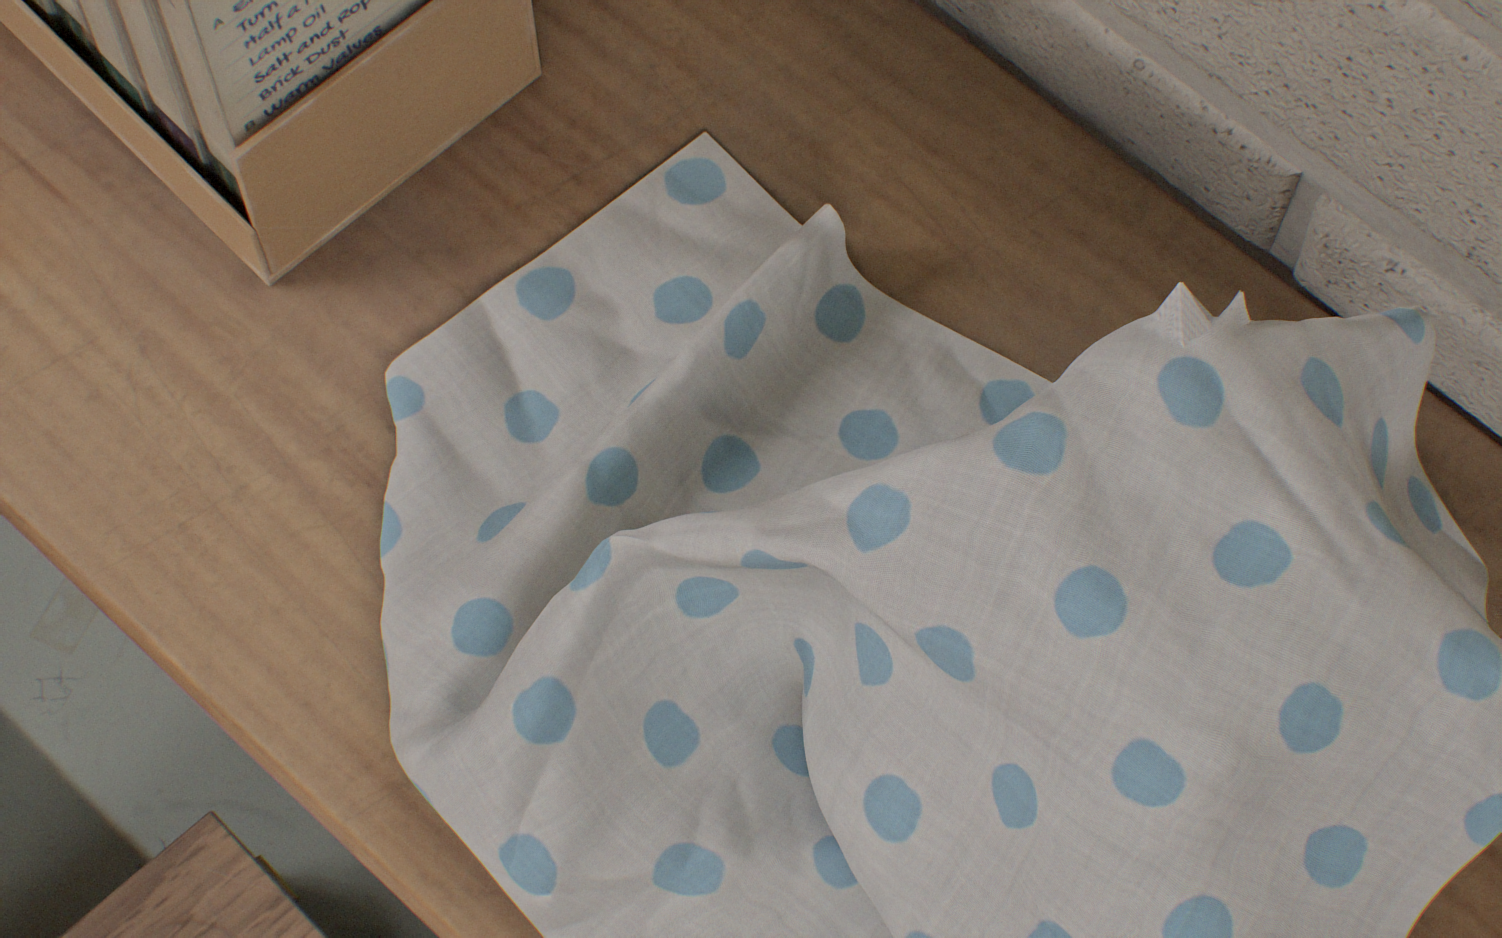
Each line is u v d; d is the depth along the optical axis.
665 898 0.537
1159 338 0.504
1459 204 0.559
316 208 0.609
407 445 0.591
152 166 0.627
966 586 0.494
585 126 0.635
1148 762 0.480
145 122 0.610
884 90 0.638
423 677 0.560
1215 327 0.503
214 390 0.607
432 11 0.589
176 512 0.594
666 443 0.584
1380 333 0.529
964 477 0.497
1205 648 0.478
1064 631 0.486
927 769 0.518
